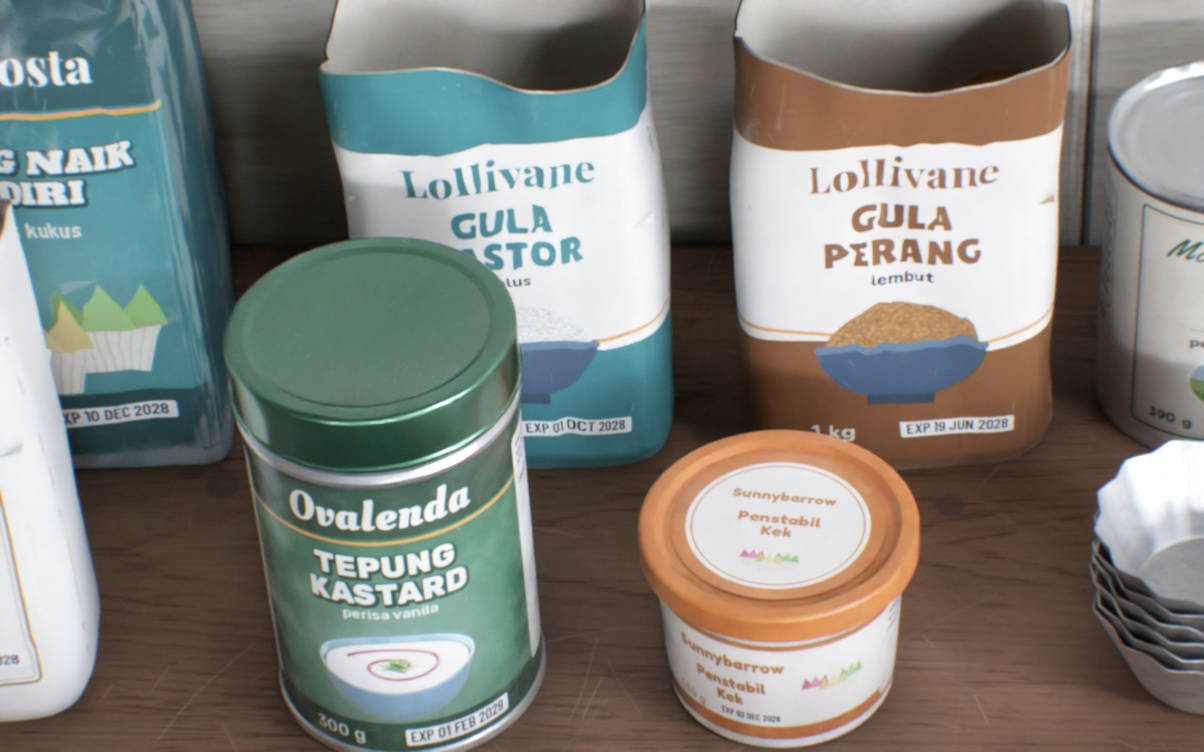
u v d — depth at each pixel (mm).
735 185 968
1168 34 1060
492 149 960
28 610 936
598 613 989
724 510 936
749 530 929
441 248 919
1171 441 951
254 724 962
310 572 908
